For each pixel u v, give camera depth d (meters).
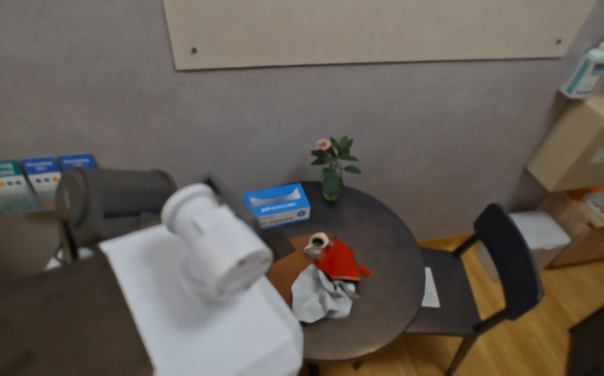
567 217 1.819
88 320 0.340
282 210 1.192
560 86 1.349
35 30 0.872
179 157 1.247
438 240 2.022
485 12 1.070
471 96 1.309
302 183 1.405
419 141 1.425
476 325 1.288
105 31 0.907
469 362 1.633
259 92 1.126
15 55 0.904
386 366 1.603
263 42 1.006
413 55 1.130
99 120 1.083
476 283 1.945
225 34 0.968
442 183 1.654
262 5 0.933
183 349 0.338
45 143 1.101
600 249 1.897
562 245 1.760
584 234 1.738
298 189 1.270
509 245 1.263
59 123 1.063
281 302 0.442
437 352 1.660
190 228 0.340
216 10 0.919
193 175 1.319
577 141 1.406
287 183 1.402
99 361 0.313
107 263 0.394
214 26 0.947
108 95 1.032
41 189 1.192
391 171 1.522
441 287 1.423
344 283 0.998
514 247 1.237
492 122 1.430
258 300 0.401
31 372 0.296
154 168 1.259
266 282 0.460
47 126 1.062
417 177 1.586
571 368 1.569
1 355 0.300
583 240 1.765
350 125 1.296
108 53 0.948
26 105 1.003
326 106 1.216
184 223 0.346
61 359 0.309
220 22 0.943
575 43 1.227
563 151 1.472
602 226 1.665
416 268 1.143
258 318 0.383
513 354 1.669
